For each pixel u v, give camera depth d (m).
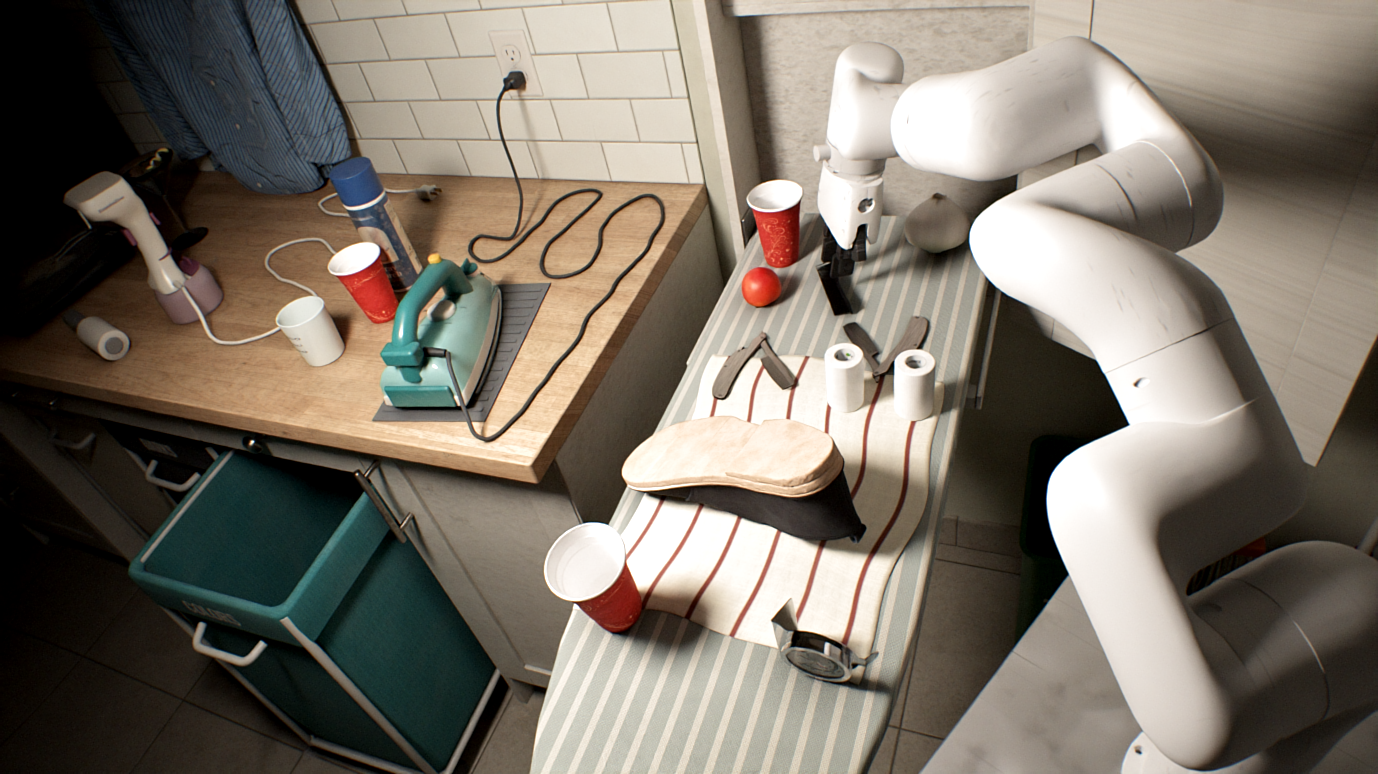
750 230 1.379
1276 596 0.473
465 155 1.612
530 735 1.777
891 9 1.151
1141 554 0.463
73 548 2.443
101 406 1.524
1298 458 0.488
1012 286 0.579
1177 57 0.848
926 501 0.908
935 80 0.711
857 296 1.178
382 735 1.534
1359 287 0.822
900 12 1.150
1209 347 0.494
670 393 1.435
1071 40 0.632
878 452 0.968
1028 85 0.619
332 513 1.767
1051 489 0.523
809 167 1.366
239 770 1.829
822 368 1.084
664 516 0.957
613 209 1.460
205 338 1.400
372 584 1.409
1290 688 0.449
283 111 1.556
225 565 1.521
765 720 0.768
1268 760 0.533
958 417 0.988
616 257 1.351
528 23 1.366
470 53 1.446
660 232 1.381
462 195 1.596
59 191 1.734
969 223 1.181
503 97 1.486
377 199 1.290
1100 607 0.500
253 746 1.868
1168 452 0.482
